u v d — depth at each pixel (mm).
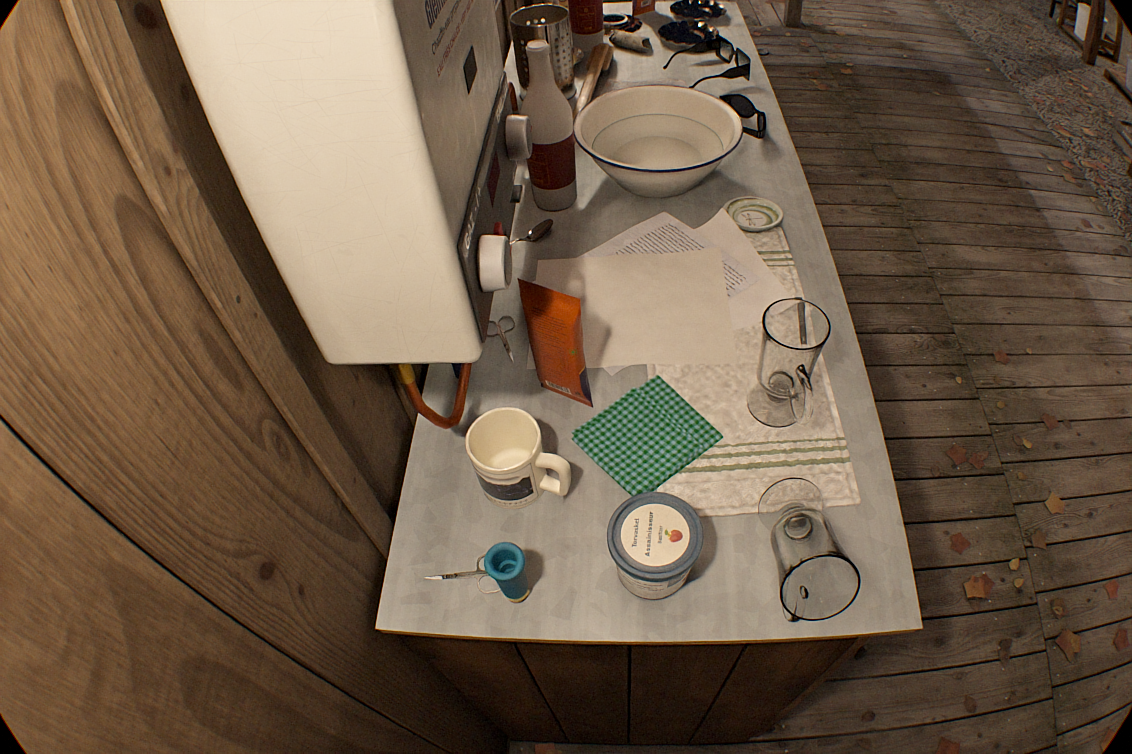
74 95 277
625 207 1092
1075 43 3668
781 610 661
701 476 766
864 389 824
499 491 733
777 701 1003
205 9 327
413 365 879
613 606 684
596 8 1396
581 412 843
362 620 680
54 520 275
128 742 300
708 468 772
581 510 758
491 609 693
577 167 1177
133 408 347
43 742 227
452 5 461
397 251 479
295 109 386
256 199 443
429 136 419
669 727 1211
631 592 683
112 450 327
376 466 742
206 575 412
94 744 269
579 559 721
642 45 1432
